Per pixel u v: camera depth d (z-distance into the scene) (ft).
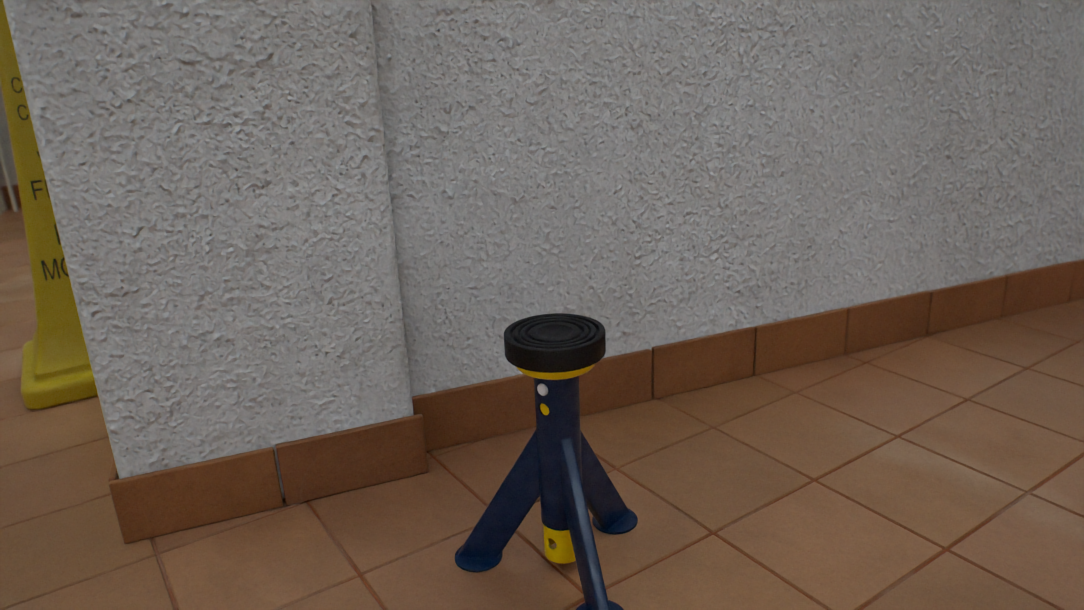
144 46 2.965
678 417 4.356
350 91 3.297
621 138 4.050
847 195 4.719
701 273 4.478
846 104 4.525
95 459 4.159
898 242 4.985
